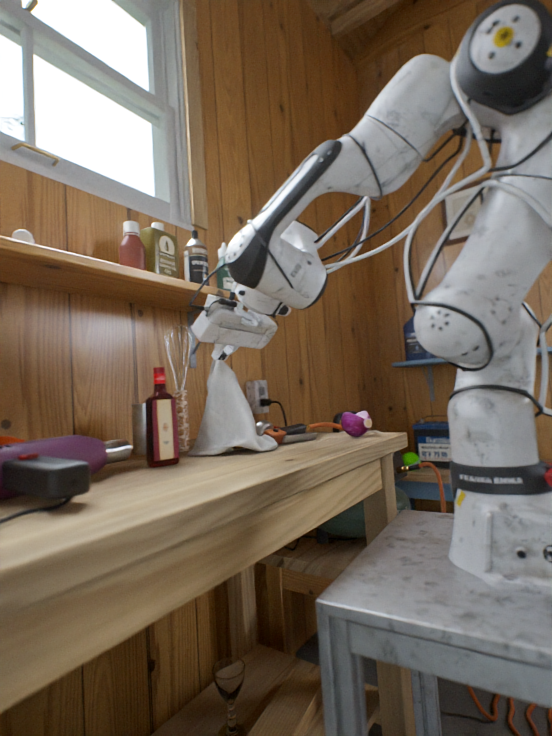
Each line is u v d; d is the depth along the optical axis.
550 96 0.502
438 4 2.331
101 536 0.368
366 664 1.453
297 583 1.337
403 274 2.425
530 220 0.521
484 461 0.557
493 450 0.551
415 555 0.627
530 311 0.595
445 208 2.279
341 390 2.047
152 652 1.060
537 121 0.511
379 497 0.977
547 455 2.004
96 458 0.640
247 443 0.820
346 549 1.353
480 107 0.536
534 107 0.509
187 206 1.316
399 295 2.437
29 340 0.889
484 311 0.505
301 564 1.285
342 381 2.065
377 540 0.699
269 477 0.578
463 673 0.428
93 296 1.014
